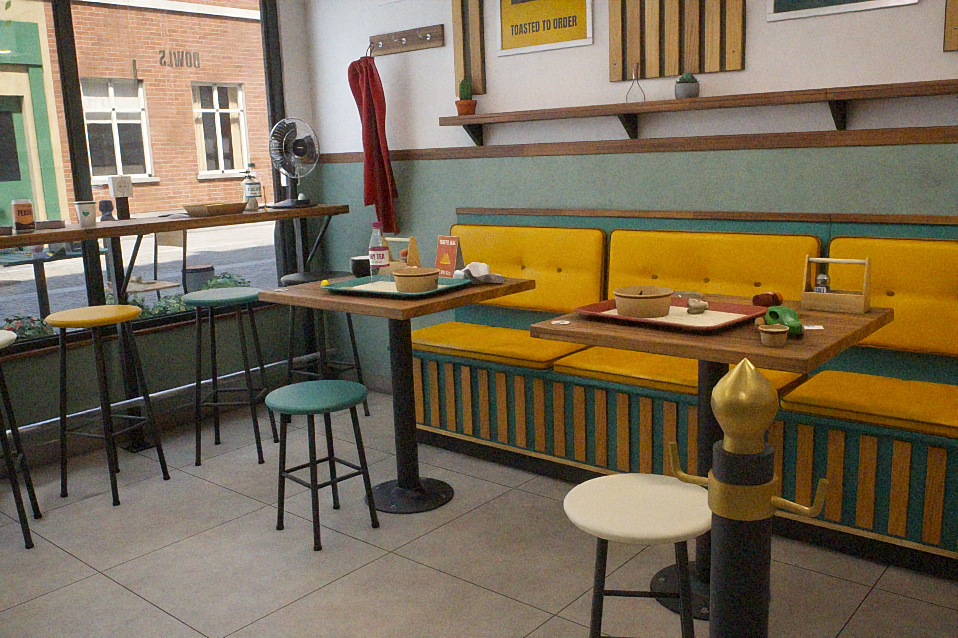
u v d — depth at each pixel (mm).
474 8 3456
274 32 4056
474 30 3475
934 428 2155
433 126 3740
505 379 3075
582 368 2836
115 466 3269
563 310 3288
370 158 3854
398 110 3860
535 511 2785
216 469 3277
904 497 2240
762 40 2756
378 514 2808
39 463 3375
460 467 3205
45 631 2158
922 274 2454
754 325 1979
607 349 3018
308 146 3851
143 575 2442
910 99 2505
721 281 2875
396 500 2886
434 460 3289
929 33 2443
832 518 2377
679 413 2645
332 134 4176
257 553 2557
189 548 2606
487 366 3103
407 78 3791
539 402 2990
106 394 3182
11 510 2945
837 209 2696
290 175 3831
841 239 2605
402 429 2871
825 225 2692
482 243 3517
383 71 3879
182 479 3185
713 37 2836
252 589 2341
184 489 3085
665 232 2992
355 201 4151
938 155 2483
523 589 2288
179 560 2529
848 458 2327
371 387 4305
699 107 2803
